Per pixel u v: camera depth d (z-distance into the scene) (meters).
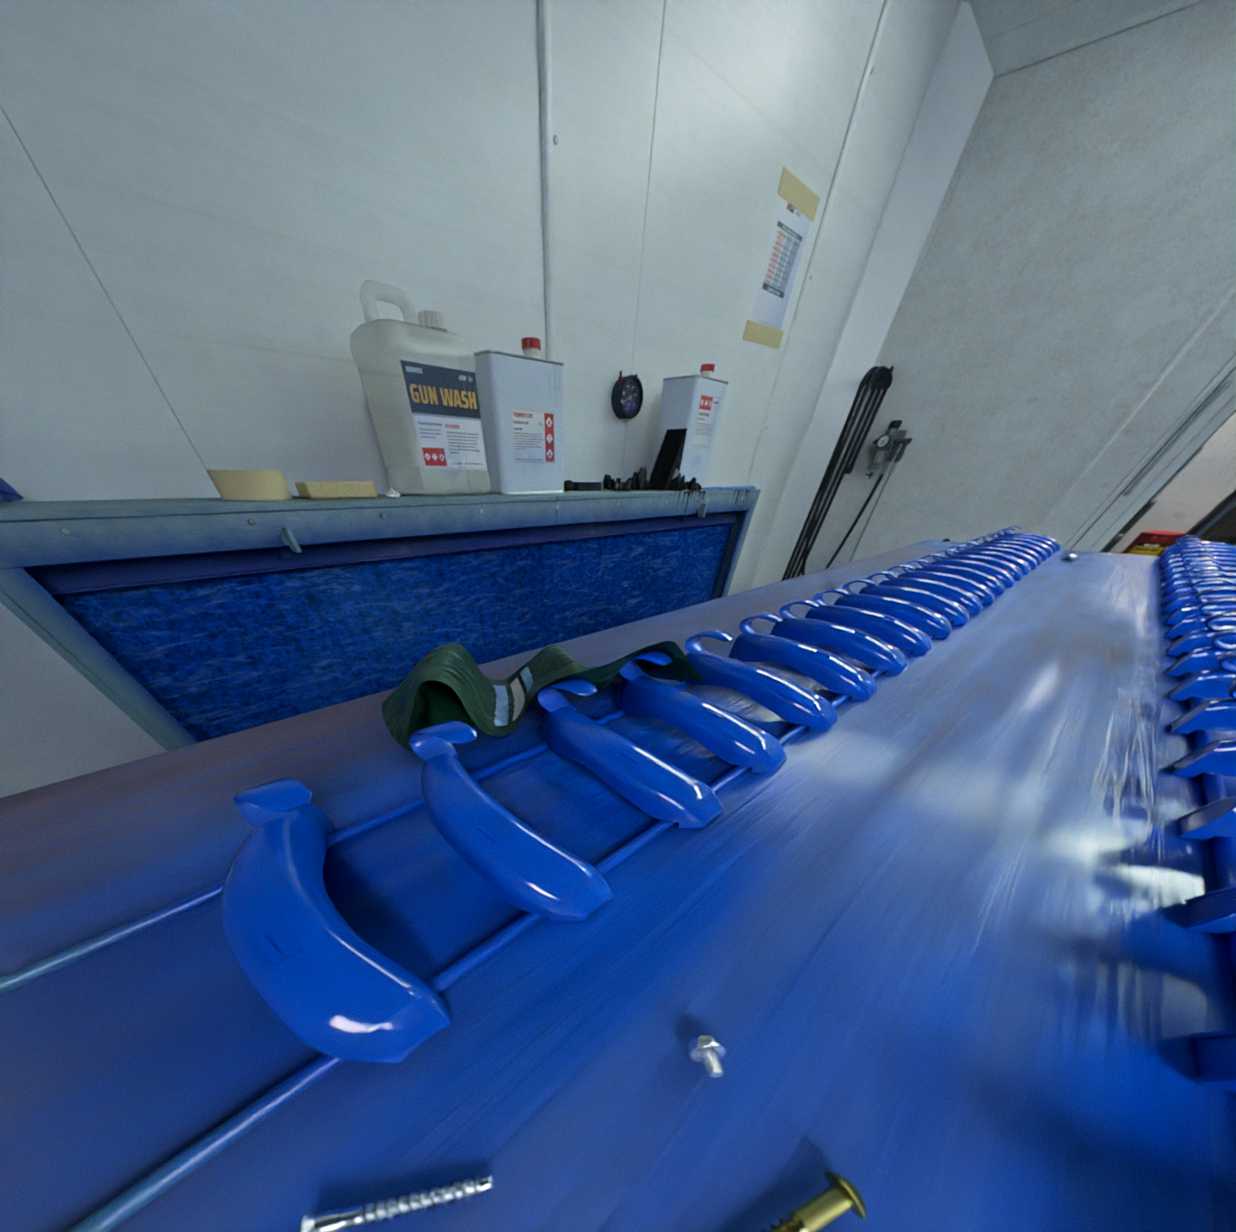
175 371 0.679
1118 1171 0.128
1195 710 0.342
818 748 0.327
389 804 0.269
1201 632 0.478
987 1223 0.119
